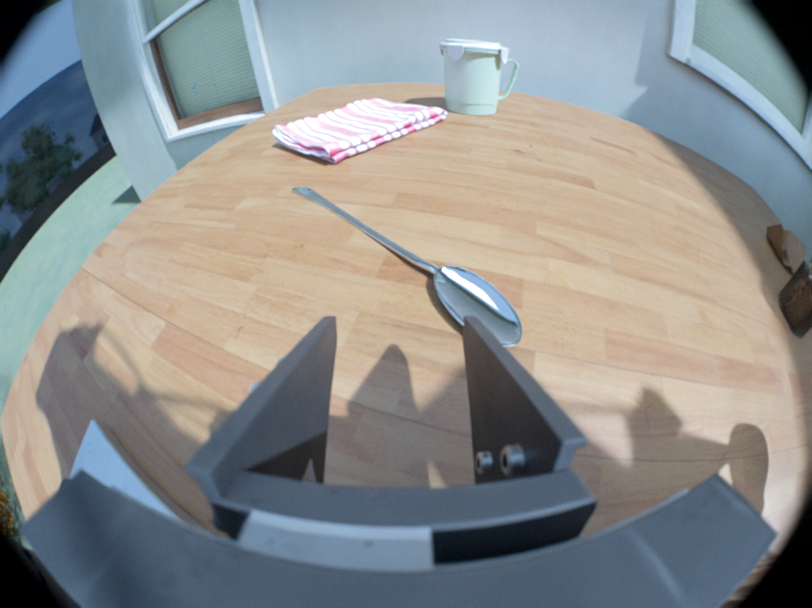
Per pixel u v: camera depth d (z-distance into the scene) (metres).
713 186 0.318
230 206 0.289
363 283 0.199
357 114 0.428
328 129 0.392
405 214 0.247
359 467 0.125
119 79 0.930
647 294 0.175
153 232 0.283
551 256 0.205
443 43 0.356
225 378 0.157
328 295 0.194
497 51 0.337
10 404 0.113
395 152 0.335
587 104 0.646
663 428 0.113
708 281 0.176
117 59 0.798
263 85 0.904
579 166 0.307
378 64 0.779
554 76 0.626
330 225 0.244
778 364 0.102
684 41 0.295
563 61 0.577
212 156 0.428
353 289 0.196
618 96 0.575
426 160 0.315
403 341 0.168
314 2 0.618
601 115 0.511
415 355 0.162
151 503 0.090
